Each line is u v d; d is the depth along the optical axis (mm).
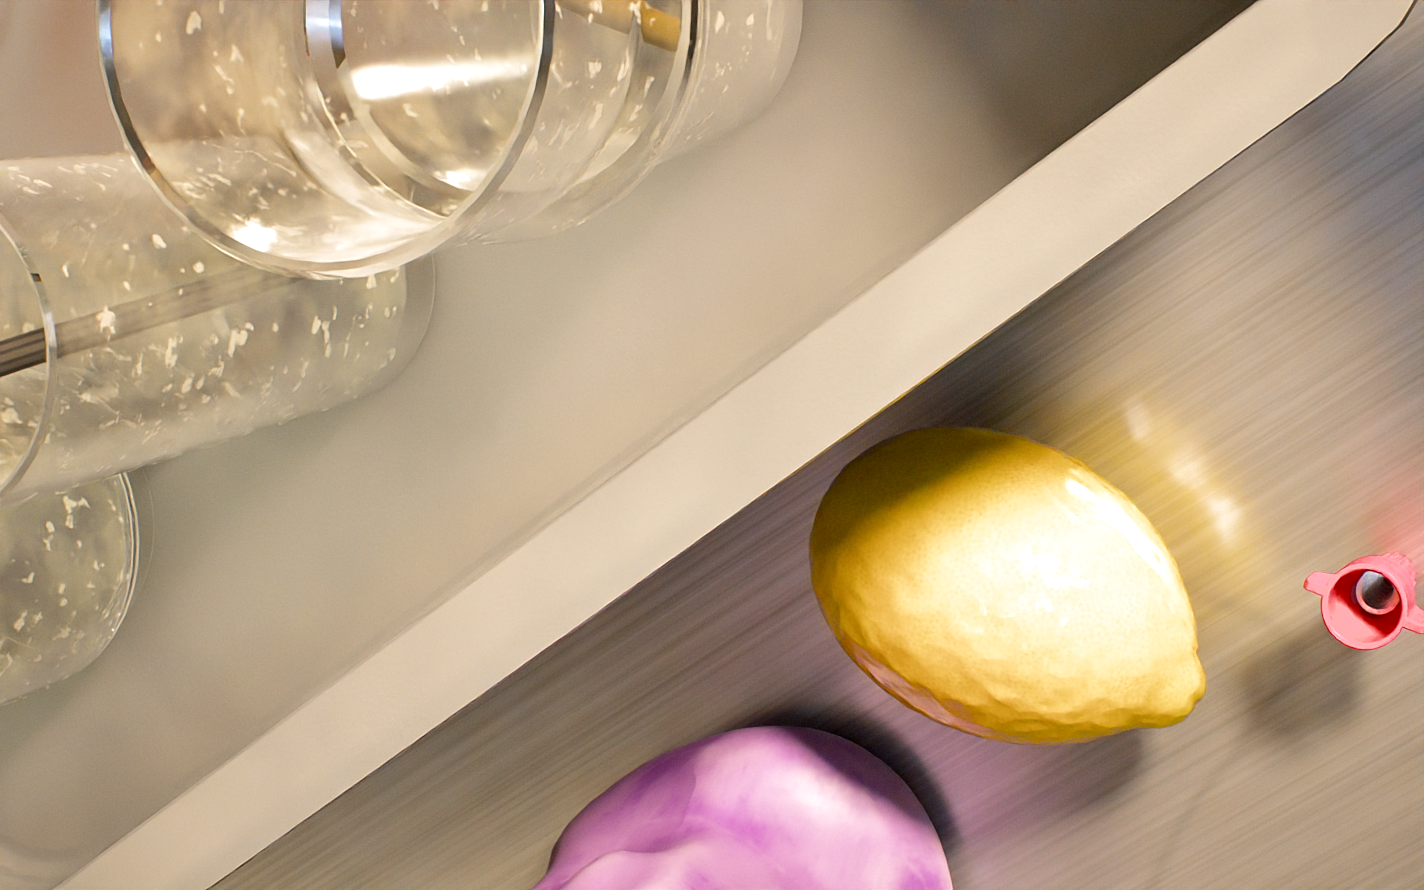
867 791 614
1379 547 579
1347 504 580
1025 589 550
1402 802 584
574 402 640
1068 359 599
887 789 615
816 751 617
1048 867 616
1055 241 462
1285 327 580
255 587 680
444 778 672
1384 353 573
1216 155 450
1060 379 600
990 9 591
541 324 641
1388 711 583
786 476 486
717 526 493
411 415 657
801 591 630
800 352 482
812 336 480
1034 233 463
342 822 684
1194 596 596
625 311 632
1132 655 555
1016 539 552
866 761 618
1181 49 575
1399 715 582
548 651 656
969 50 594
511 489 649
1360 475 578
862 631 566
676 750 633
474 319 647
